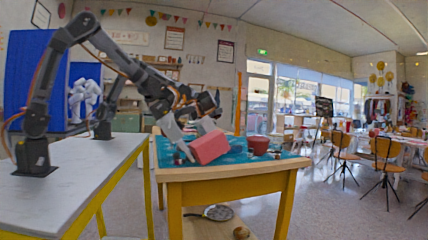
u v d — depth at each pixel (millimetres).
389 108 5629
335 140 2442
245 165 698
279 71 5794
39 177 320
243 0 4083
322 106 4861
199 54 4823
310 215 1710
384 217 1478
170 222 617
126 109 4247
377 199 1884
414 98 5567
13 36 1218
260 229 1515
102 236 1009
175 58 4444
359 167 3240
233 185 718
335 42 6012
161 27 4402
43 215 206
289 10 4329
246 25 5343
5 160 360
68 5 3272
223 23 4994
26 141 315
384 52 5845
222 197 705
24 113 321
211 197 688
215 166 671
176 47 4580
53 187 296
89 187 331
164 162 674
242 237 978
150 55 4372
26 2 1865
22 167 316
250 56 5372
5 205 193
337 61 6984
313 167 3351
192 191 658
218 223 1155
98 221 1000
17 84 1298
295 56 5936
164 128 610
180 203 626
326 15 4255
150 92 564
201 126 764
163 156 752
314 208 1847
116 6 3926
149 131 4507
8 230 161
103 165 472
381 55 5980
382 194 1997
